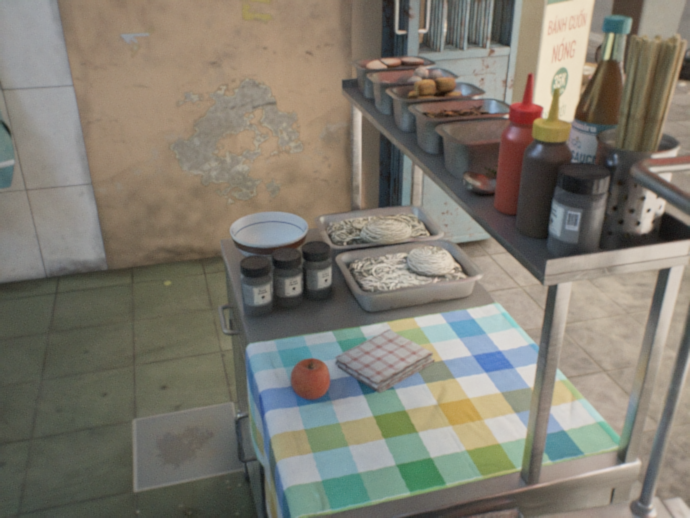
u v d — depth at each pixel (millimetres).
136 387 2367
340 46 2919
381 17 2910
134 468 2038
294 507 948
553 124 851
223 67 2833
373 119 1380
